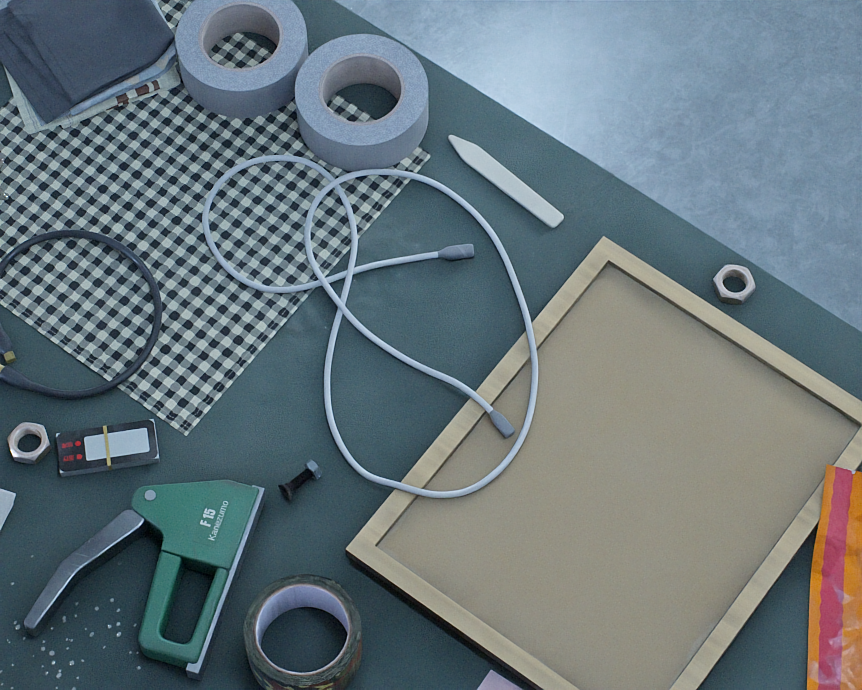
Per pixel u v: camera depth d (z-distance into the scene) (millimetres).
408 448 2002
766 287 2078
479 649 1908
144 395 2025
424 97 2116
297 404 2022
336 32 2210
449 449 1979
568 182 2130
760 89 3205
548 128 3173
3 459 1996
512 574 1930
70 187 2126
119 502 1977
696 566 1934
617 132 3170
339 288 2077
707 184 3131
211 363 2040
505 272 2085
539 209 2111
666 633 1905
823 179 3135
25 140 2150
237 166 2130
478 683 1901
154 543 1959
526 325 2031
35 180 2130
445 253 2082
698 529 1950
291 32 2150
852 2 3276
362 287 2077
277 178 2131
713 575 1930
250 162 2133
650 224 2109
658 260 2091
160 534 1945
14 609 1930
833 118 3182
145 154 2143
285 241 2099
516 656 1890
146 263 2088
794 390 2012
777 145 3161
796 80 3212
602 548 1941
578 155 2144
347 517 1971
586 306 2052
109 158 2141
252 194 2122
